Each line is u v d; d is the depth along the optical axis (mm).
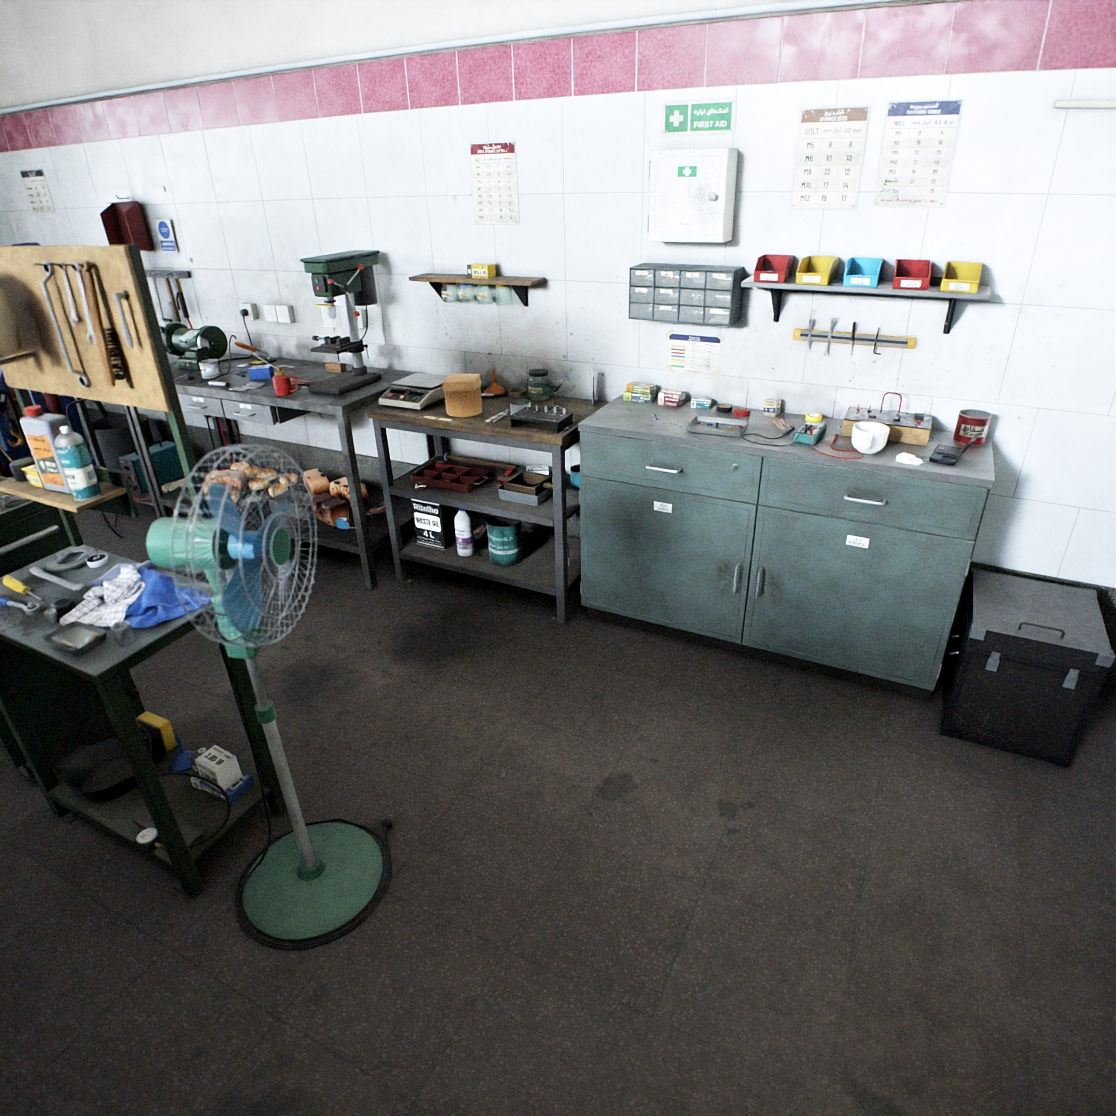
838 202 2414
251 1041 1647
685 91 2478
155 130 3623
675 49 2434
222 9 3159
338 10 2922
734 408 2798
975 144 2177
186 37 3309
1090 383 2310
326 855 2060
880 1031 1628
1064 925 1836
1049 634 2221
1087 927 1827
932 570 2360
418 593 3418
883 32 2158
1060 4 1946
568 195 2824
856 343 2571
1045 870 1985
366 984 1766
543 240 2952
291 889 1965
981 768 2335
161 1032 1665
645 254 2790
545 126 2746
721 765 2390
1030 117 2088
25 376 1859
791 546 2552
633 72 2525
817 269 2527
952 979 1727
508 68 2711
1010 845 2065
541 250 2975
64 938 1881
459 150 2944
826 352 2626
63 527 2269
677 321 2694
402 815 2240
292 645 3067
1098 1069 1528
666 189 2527
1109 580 2536
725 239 2550
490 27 2685
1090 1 1914
